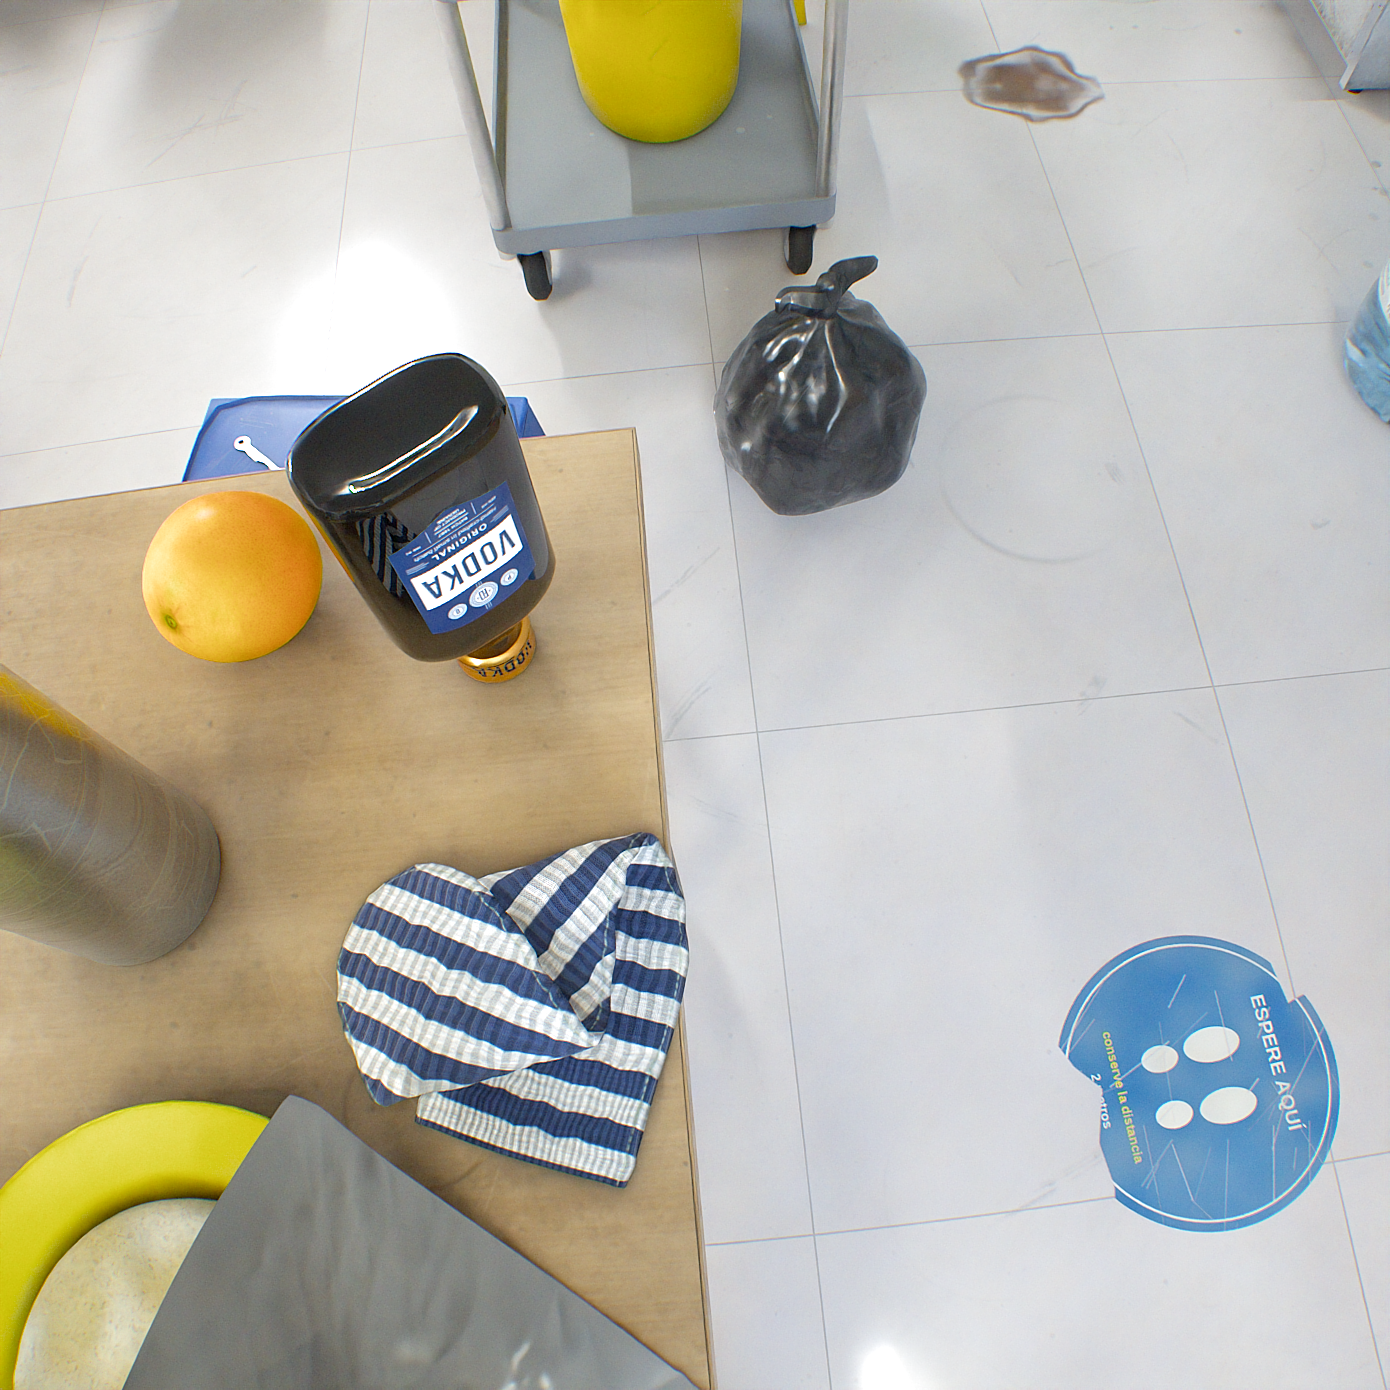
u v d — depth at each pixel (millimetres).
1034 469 1320
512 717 412
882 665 1226
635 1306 331
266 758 410
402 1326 308
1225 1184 996
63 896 310
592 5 1186
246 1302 274
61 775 292
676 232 1311
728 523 1307
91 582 445
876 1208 1006
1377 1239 966
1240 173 1516
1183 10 1674
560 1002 343
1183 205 1492
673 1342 326
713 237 1494
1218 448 1324
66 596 443
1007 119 1574
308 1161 313
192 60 1733
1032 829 1145
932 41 1654
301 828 398
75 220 1589
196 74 1716
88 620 438
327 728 414
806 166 1336
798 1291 980
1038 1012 1071
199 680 424
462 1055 343
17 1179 332
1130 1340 946
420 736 411
